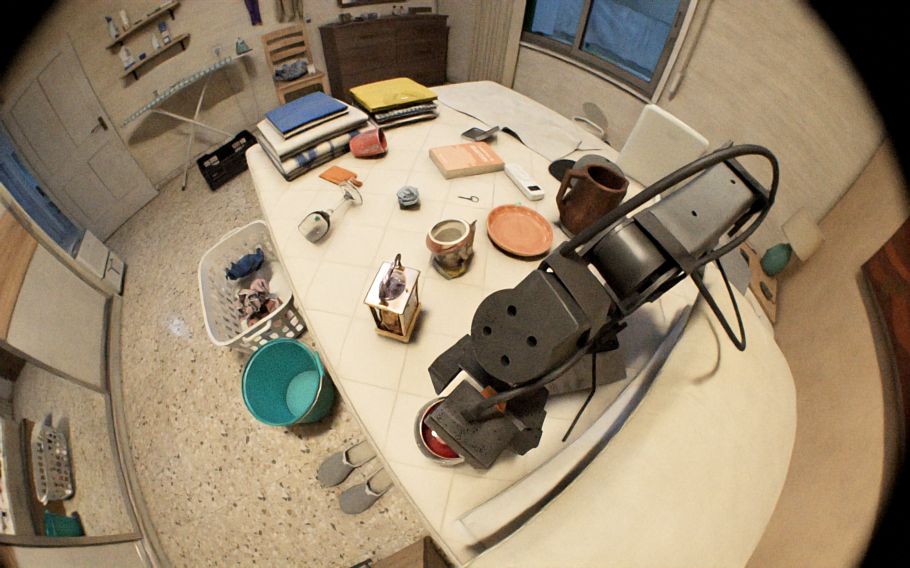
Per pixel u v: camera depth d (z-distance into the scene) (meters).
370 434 0.434
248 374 0.781
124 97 0.814
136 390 0.939
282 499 0.819
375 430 0.432
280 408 0.909
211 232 1.397
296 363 0.967
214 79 1.334
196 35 0.874
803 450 0.181
